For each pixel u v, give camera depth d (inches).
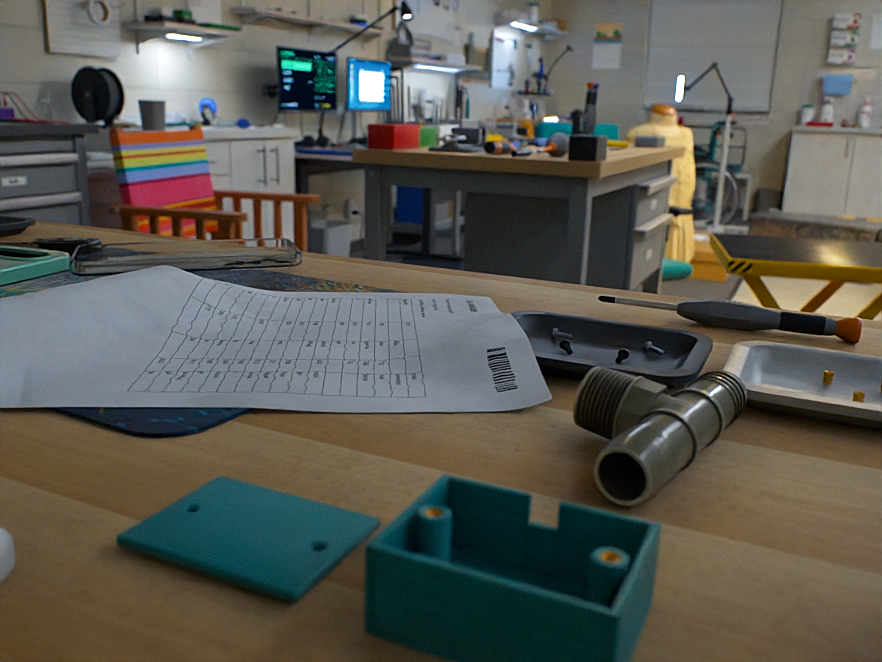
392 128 72.19
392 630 7.52
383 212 75.78
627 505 10.11
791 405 13.10
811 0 286.37
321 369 14.86
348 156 147.73
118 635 7.54
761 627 7.94
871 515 10.24
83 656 7.24
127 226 97.62
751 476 11.26
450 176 71.43
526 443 12.15
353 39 198.73
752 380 14.74
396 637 7.52
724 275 192.58
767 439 12.56
